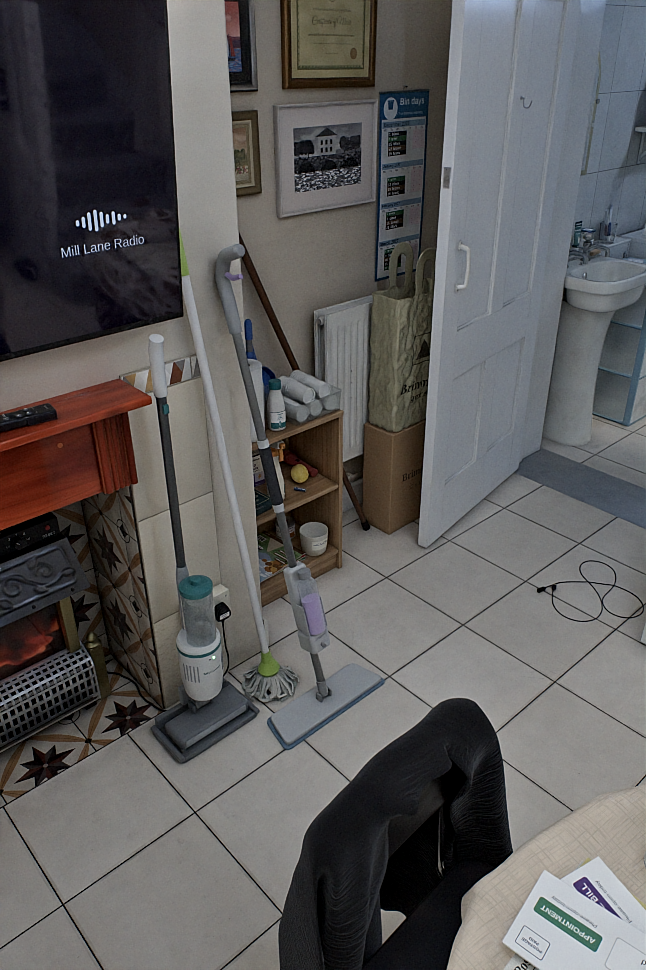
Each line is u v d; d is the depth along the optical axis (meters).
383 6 2.401
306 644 2.120
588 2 2.683
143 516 1.916
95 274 1.509
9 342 1.451
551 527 3.056
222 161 1.711
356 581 2.756
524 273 2.911
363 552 2.915
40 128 1.320
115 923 1.683
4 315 1.422
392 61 2.505
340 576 2.783
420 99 2.642
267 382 2.579
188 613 1.990
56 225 1.413
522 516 3.132
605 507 3.176
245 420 2.039
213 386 1.925
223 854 1.825
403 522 3.054
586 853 0.982
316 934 1.008
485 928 0.897
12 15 1.217
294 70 2.253
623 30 3.280
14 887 1.757
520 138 2.532
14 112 1.281
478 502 3.206
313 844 1.007
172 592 2.078
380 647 2.452
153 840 1.860
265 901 1.723
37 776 2.021
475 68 2.186
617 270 3.488
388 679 2.327
